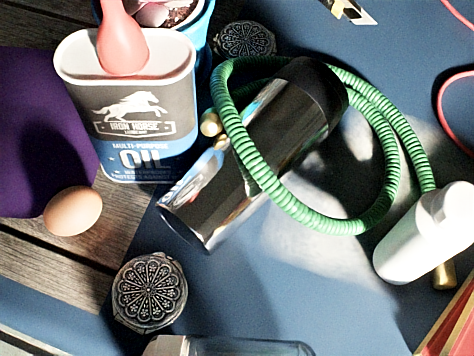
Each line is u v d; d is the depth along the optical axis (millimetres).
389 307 435
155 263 432
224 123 407
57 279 428
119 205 464
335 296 437
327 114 445
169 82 330
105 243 446
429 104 539
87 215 422
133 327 410
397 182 474
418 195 487
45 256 437
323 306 432
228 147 412
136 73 334
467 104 542
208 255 415
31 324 412
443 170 502
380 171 496
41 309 416
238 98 475
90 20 566
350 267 450
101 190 470
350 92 519
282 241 458
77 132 496
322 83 443
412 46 576
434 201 330
